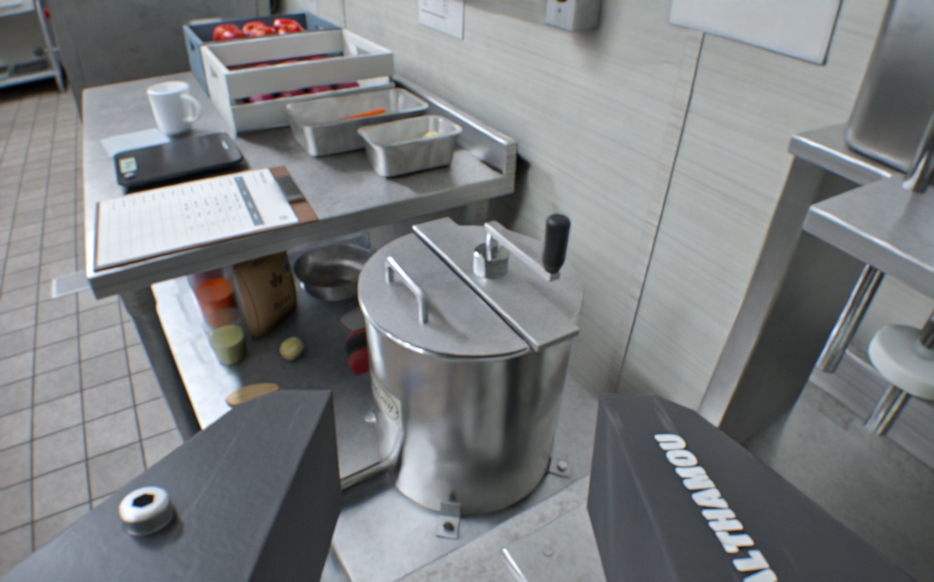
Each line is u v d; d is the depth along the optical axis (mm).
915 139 267
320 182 961
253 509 69
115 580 57
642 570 71
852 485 474
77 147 3418
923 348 211
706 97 670
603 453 94
